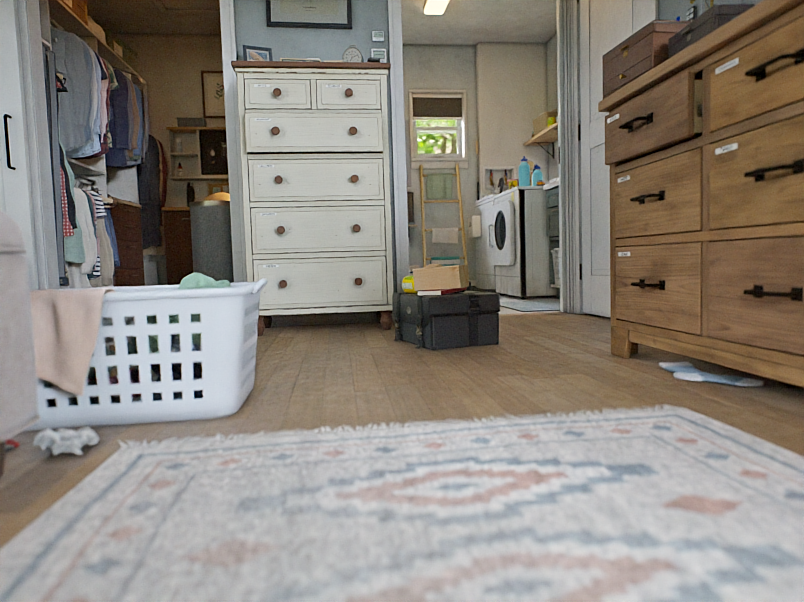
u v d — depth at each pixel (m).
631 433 1.062
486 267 5.536
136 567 0.640
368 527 0.717
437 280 2.241
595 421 1.144
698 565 0.608
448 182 5.950
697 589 0.565
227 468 0.943
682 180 1.503
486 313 2.213
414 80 5.908
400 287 3.232
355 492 0.827
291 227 2.714
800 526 0.688
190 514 0.772
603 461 0.920
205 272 3.859
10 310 0.908
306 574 0.614
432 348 2.133
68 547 0.691
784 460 0.903
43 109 3.041
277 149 2.648
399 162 3.194
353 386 1.562
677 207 1.529
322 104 2.700
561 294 3.430
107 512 0.787
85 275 3.749
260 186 2.684
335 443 1.056
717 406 1.249
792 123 1.140
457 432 1.099
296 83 2.680
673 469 0.878
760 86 1.220
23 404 0.936
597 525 0.704
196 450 1.040
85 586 0.603
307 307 2.777
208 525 0.737
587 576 0.592
